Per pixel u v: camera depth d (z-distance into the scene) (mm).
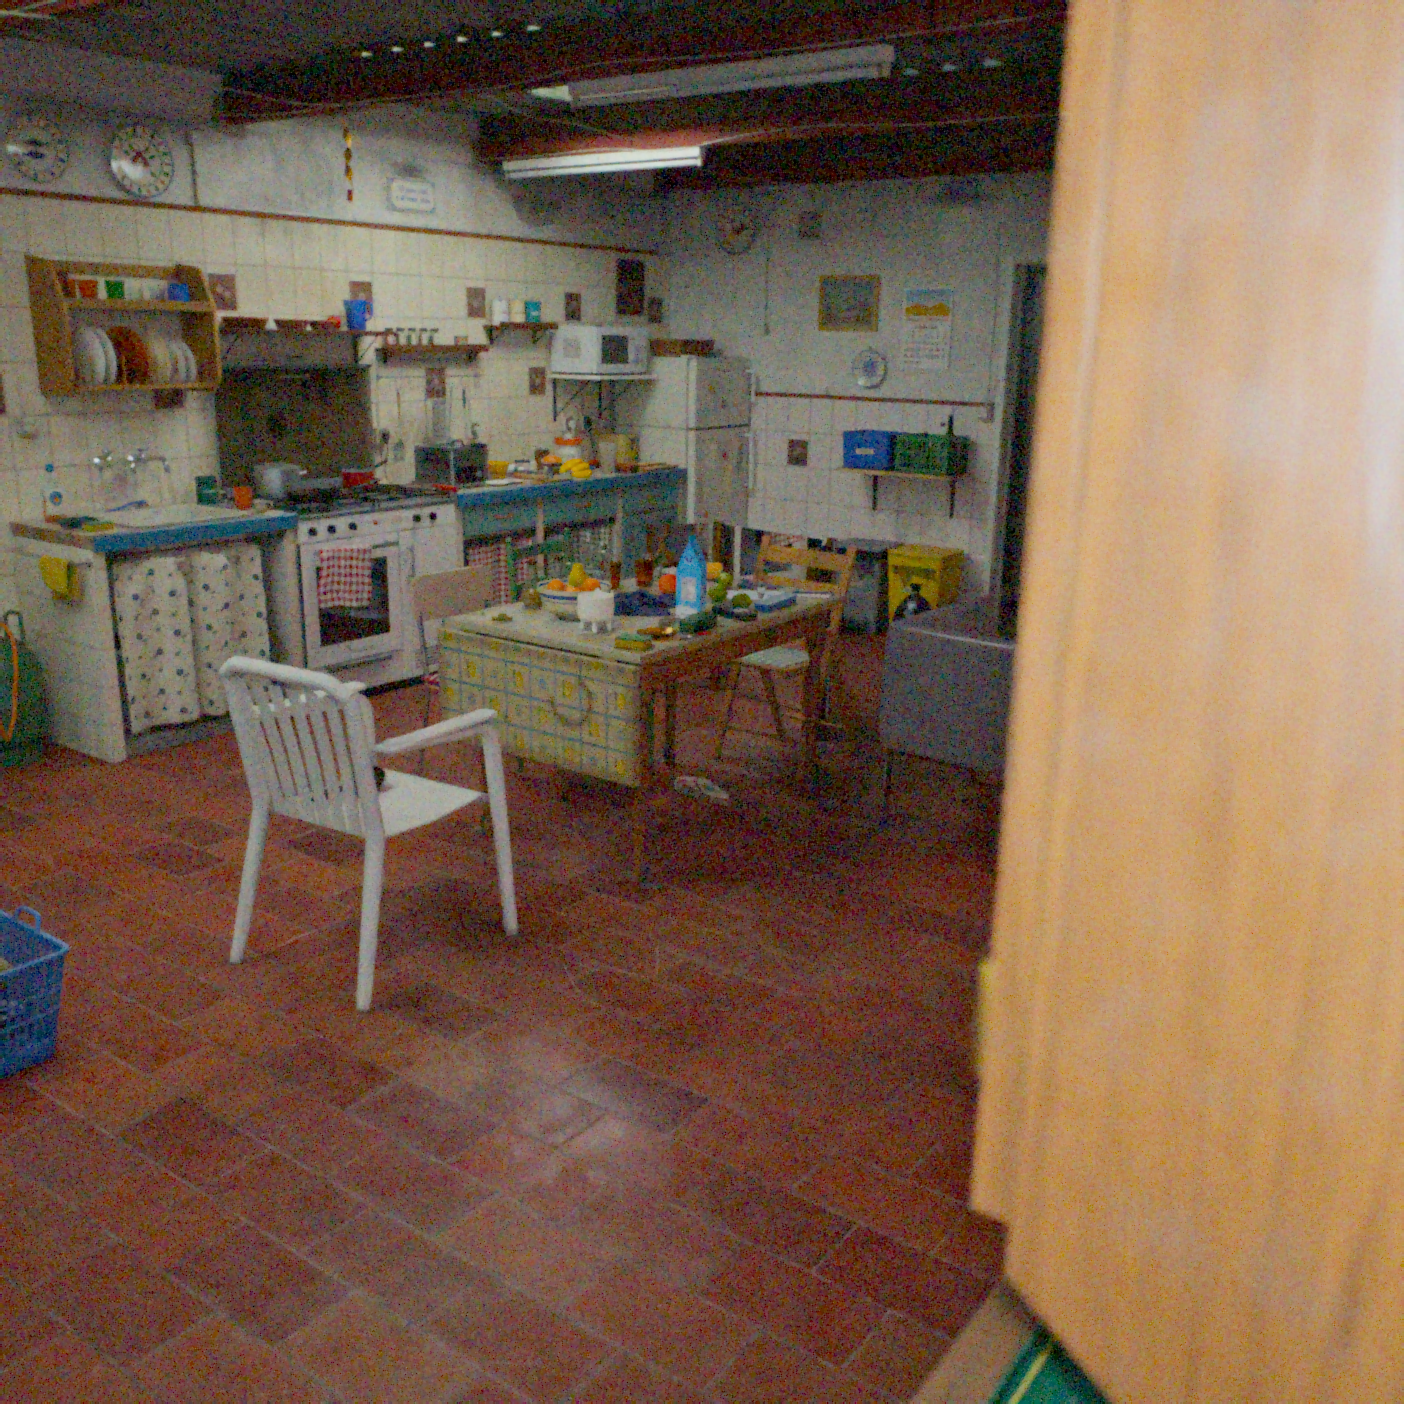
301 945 3629
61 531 4964
